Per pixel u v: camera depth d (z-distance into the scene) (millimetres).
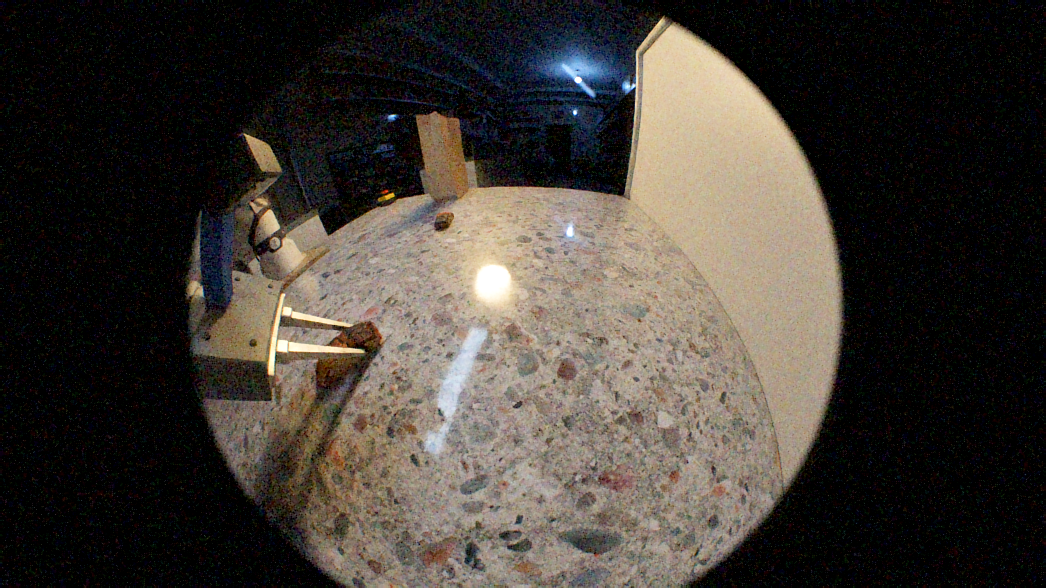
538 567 56
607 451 113
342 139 1417
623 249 328
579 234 374
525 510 88
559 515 84
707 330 181
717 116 125
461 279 275
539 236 369
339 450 105
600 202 586
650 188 471
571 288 249
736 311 176
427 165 564
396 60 1284
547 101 4729
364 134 1688
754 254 138
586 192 707
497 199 618
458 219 480
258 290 89
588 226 409
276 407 116
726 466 73
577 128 5258
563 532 74
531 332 201
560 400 148
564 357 177
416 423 134
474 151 1210
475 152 1228
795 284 75
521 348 187
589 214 477
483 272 284
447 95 2609
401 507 83
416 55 1379
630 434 119
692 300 222
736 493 51
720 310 203
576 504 88
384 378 164
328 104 865
